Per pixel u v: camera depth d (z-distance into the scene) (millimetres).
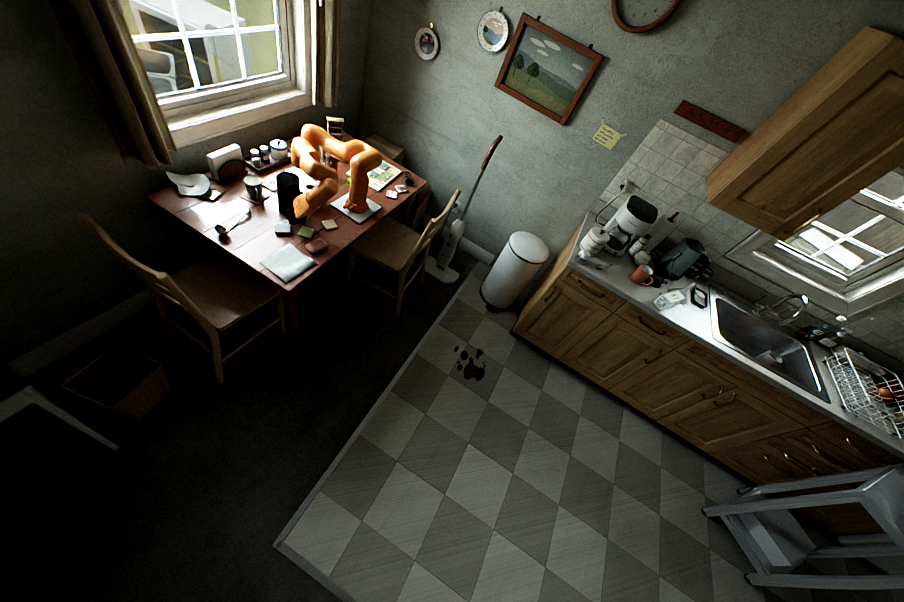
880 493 1619
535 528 1871
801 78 1593
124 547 1408
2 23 1051
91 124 1341
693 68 1718
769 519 2051
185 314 2021
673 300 1850
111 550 1395
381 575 1569
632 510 2092
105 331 1845
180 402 1748
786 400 1888
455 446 2012
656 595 1858
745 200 1674
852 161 1445
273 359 2010
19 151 1224
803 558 2090
